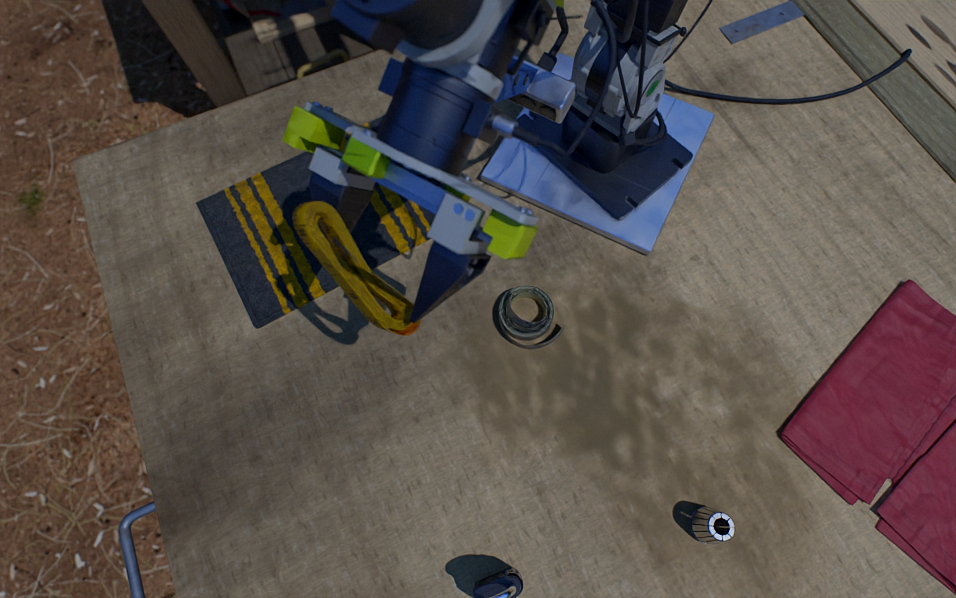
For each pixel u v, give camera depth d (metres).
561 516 0.522
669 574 0.504
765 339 0.584
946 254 0.620
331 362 0.575
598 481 0.533
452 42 0.264
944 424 0.551
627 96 0.517
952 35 0.783
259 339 0.584
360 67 0.716
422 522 0.520
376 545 0.513
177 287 0.605
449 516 0.522
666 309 0.596
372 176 0.312
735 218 0.636
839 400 0.556
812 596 0.498
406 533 0.516
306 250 0.616
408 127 0.299
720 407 0.558
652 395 0.563
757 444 0.545
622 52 0.492
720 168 0.661
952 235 0.629
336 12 0.238
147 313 0.594
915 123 0.680
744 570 0.505
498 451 0.543
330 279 0.604
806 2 0.753
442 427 0.551
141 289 0.604
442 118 0.297
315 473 0.535
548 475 0.535
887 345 0.577
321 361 0.575
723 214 0.638
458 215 0.303
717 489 0.530
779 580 0.502
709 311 0.595
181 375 0.570
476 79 0.293
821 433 0.544
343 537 0.515
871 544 0.513
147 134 0.678
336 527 0.518
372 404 0.559
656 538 0.515
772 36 0.736
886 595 0.498
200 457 0.540
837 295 0.602
